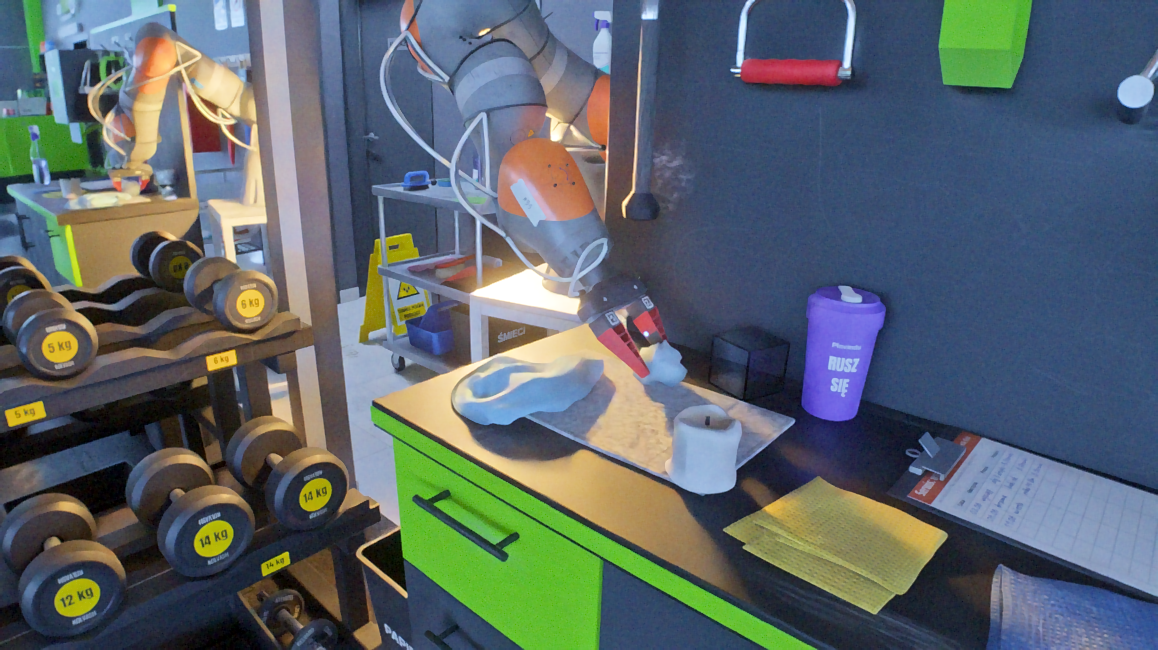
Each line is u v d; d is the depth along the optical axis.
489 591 0.839
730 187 0.982
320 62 3.740
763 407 0.895
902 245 0.838
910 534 0.621
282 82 1.674
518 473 0.723
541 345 1.093
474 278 2.964
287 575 1.789
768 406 0.898
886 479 0.726
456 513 0.846
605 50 2.453
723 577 0.570
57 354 1.145
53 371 1.146
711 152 0.989
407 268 3.098
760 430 0.823
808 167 0.896
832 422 0.856
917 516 0.659
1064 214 0.708
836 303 0.811
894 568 0.572
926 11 0.751
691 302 1.077
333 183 4.009
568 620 0.742
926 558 0.588
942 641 0.497
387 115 3.928
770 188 0.940
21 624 1.338
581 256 0.894
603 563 0.679
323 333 1.950
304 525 1.355
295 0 1.643
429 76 1.045
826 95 0.856
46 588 0.995
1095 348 0.716
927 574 0.574
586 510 0.661
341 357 2.017
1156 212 0.648
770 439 0.801
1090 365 0.724
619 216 1.133
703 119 0.984
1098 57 0.650
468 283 2.882
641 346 1.102
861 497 0.680
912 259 0.833
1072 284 0.718
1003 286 0.769
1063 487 0.702
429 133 3.436
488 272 2.968
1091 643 0.481
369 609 1.733
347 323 3.891
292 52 1.674
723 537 0.624
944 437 0.815
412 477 0.899
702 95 0.975
